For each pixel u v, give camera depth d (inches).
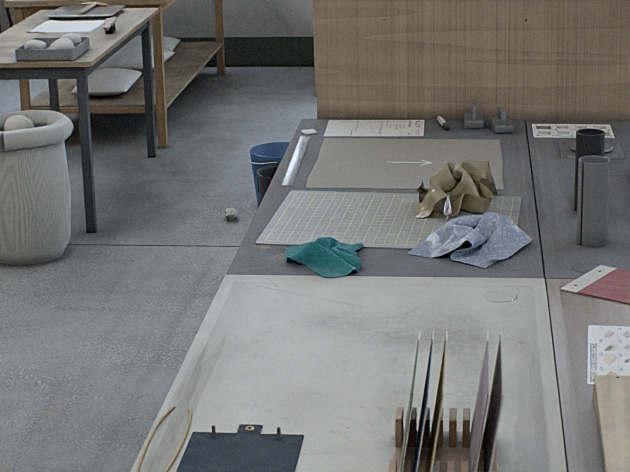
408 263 133.24
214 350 114.73
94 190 255.91
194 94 361.24
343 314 121.49
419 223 144.09
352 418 102.31
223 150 308.78
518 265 131.97
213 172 292.56
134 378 195.78
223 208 269.01
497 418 87.79
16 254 239.31
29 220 237.57
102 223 262.07
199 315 217.59
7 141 232.19
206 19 389.51
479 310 121.56
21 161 234.78
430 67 184.19
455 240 134.42
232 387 107.87
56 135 235.79
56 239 241.08
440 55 183.61
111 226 260.25
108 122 335.60
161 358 202.20
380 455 96.72
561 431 99.31
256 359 112.82
